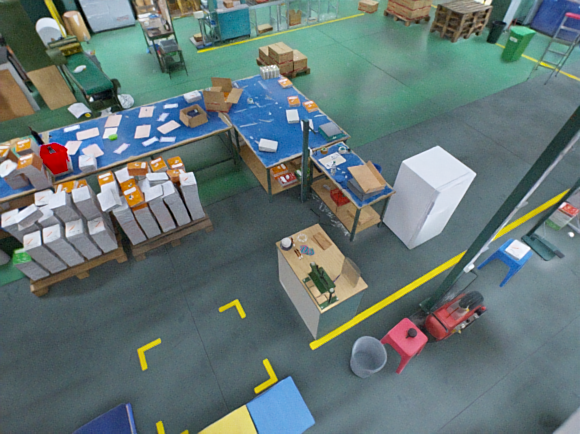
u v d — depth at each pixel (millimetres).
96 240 3990
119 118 5062
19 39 5866
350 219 4491
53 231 3749
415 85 7194
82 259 4073
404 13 9348
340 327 3694
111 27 9110
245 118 5062
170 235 4369
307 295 3162
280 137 4746
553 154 1975
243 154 5401
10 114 6346
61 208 3742
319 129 4773
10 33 5743
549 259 4236
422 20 9650
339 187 4079
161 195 3950
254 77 5904
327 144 4639
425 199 3715
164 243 4285
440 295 3503
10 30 5720
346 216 4526
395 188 4118
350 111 6536
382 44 8577
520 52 7809
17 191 4048
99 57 8130
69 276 3975
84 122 5005
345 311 3322
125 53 8273
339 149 4479
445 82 7276
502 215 2450
